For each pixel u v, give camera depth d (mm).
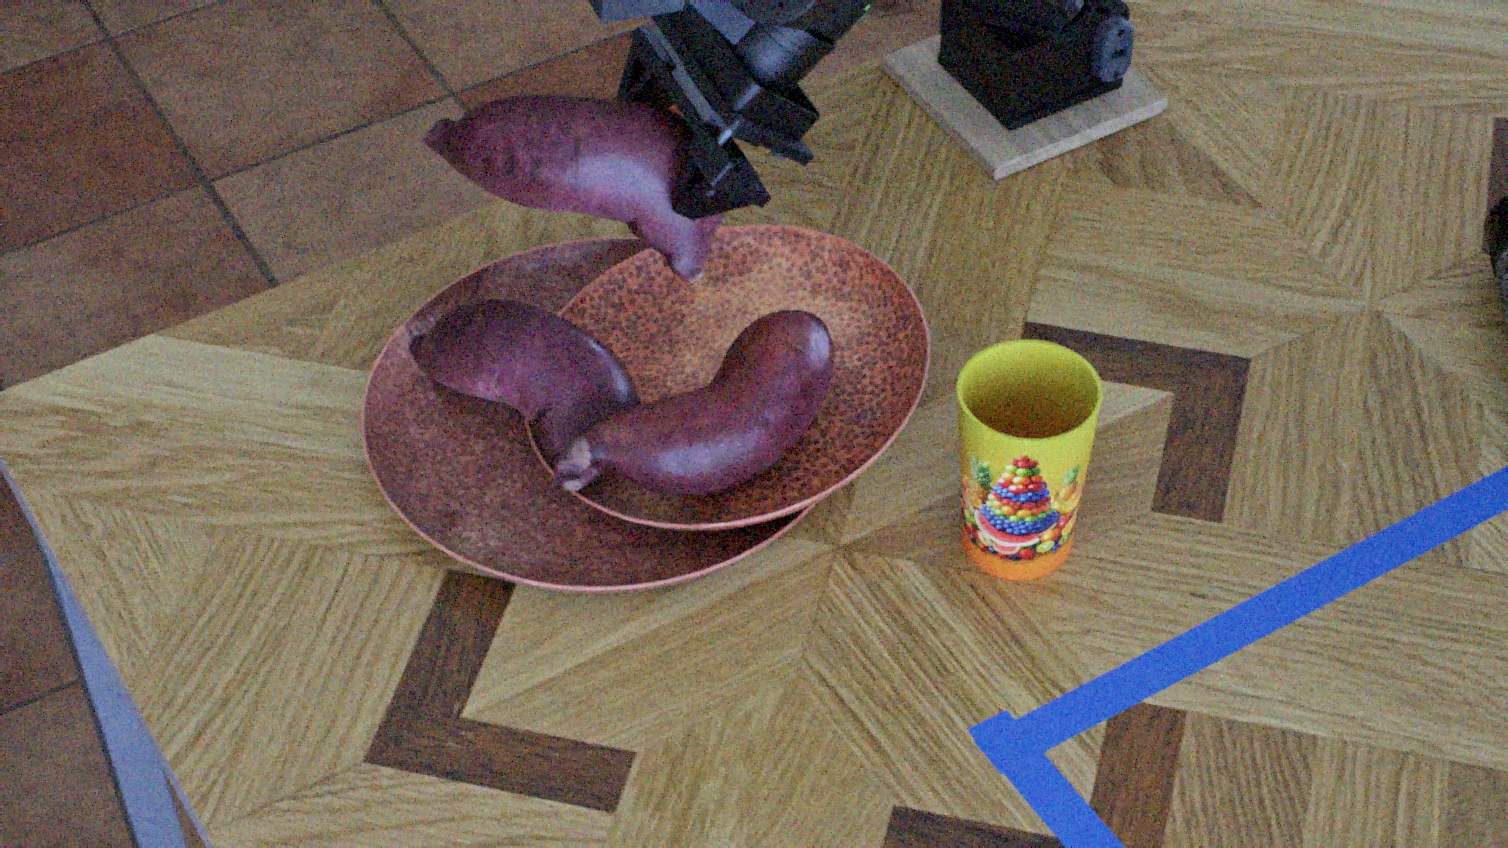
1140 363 1665
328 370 1665
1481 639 1508
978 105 1823
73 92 3282
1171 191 1779
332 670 1497
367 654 1505
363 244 3083
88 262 3064
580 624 1519
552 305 1701
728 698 1481
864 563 1550
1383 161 1799
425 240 1749
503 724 1470
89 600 1534
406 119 3241
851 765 1449
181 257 3069
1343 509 1578
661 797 1435
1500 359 1665
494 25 3370
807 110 1433
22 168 3181
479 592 1537
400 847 1413
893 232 1752
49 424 1634
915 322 1613
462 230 1756
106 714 1828
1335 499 1583
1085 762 1449
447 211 3122
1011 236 1748
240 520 1577
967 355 1671
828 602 1530
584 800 1434
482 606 1529
